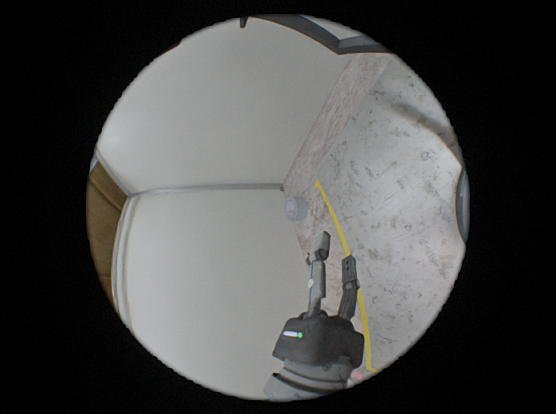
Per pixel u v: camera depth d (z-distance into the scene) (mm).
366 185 213
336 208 306
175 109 177
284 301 367
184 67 90
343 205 282
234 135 337
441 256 54
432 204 80
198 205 457
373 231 200
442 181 58
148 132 178
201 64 105
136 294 151
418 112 61
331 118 277
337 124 263
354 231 250
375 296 165
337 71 172
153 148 232
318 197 390
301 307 367
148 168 279
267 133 365
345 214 277
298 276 439
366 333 148
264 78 192
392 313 108
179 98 157
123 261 177
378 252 183
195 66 102
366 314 170
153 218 338
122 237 215
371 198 204
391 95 92
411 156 106
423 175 91
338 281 297
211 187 504
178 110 185
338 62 142
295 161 512
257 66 157
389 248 160
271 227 523
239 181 553
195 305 256
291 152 471
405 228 131
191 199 457
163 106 147
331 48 64
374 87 116
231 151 391
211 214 460
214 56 99
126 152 164
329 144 311
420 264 90
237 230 465
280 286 397
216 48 81
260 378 132
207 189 505
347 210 270
